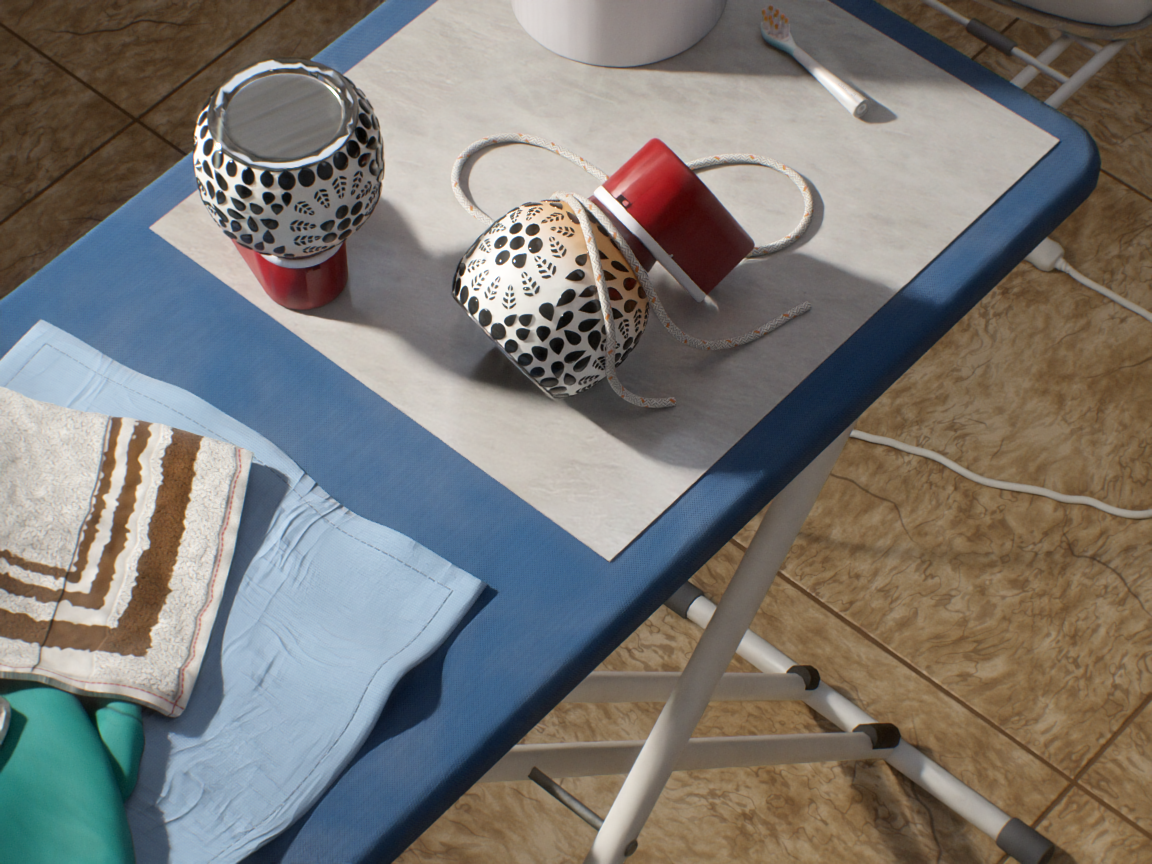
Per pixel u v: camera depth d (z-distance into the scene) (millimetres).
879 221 1582
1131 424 2598
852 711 2404
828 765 2404
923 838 2364
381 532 1460
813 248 1571
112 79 2852
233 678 1421
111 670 1401
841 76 1643
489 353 1533
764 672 2442
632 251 1469
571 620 1439
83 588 1439
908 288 1556
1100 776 2394
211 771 1390
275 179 1444
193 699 1413
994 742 2414
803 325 1541
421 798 1384
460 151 1614
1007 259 1574
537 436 1502
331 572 1455
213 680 1420
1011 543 2527
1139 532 2532
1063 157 1608
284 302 1546
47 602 1433
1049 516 2543
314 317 1549
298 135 1458
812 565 2517
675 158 1467
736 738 2119
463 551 1463
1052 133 1618
